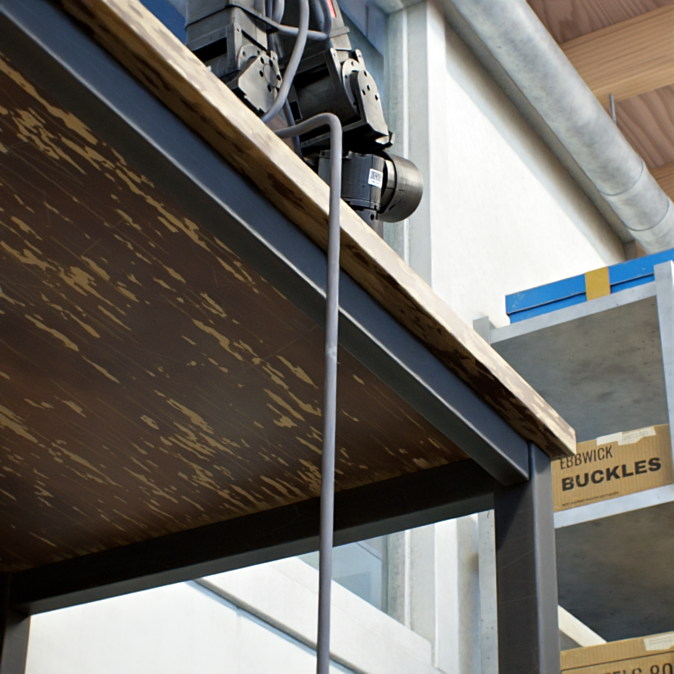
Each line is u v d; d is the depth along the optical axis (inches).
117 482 56.10
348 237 42.81
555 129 137.12
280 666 82.12
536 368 116.14
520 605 49.79
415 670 93.84
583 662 99.45
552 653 49.33
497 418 50.81
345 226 42.68
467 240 122.81
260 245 40.47
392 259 44.75
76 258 43.91
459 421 48.37
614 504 101.43
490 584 103.61
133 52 36.48
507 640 49.44
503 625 49.78
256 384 49.81
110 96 35.97
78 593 61.19
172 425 52.29
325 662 33.26
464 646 103.47
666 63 146.84
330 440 36.08
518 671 48.69
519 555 50.69
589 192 152.55
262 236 40.49
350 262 43.84
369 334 44.35
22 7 33.79
